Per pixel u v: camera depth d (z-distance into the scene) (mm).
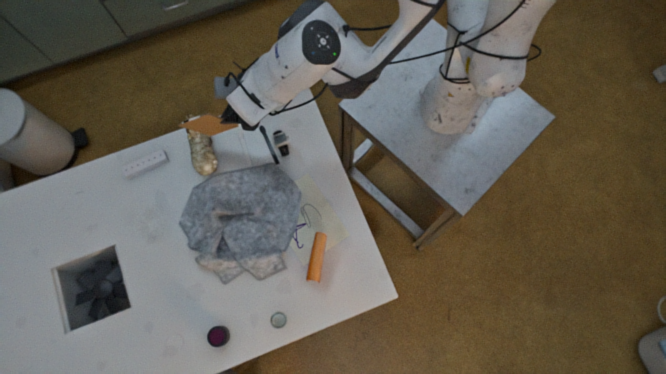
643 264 1742
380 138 1196
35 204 1034
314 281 983
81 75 1982
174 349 945
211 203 1023
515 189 1828
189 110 1933
